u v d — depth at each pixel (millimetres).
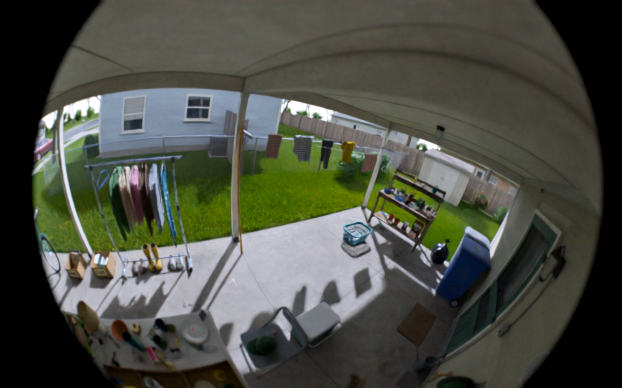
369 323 1798
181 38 482
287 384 943
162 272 1614
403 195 3858
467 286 1867
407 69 486
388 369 1157
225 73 1541
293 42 644
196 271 1900
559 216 436
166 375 313
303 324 1395
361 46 559
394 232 4058
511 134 280
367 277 2595
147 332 515
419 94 476
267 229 3213
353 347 1461
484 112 325
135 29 212
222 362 605
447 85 396
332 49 664
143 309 1004
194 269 1914
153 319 640
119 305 789
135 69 760
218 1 266
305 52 767
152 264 1563
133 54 441
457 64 348
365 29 409
